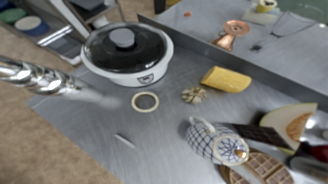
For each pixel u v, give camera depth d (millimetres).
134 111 337
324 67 390
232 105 342
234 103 344
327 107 312
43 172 1023
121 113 335
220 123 323
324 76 377
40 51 1528
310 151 285
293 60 401
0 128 1164
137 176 278
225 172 261
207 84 334
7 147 1099
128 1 1911
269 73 318
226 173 256
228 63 369
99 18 1166
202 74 382
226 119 327
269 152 296
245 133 285
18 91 1315
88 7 1071
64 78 201
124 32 252
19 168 1035
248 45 427
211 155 171
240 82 285
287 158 291
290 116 274
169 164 287
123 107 341
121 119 328
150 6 1861
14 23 891
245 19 467
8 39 1609
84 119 329
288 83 313
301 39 437
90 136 312
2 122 1186
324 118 327
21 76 152
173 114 333
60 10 818
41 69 172
